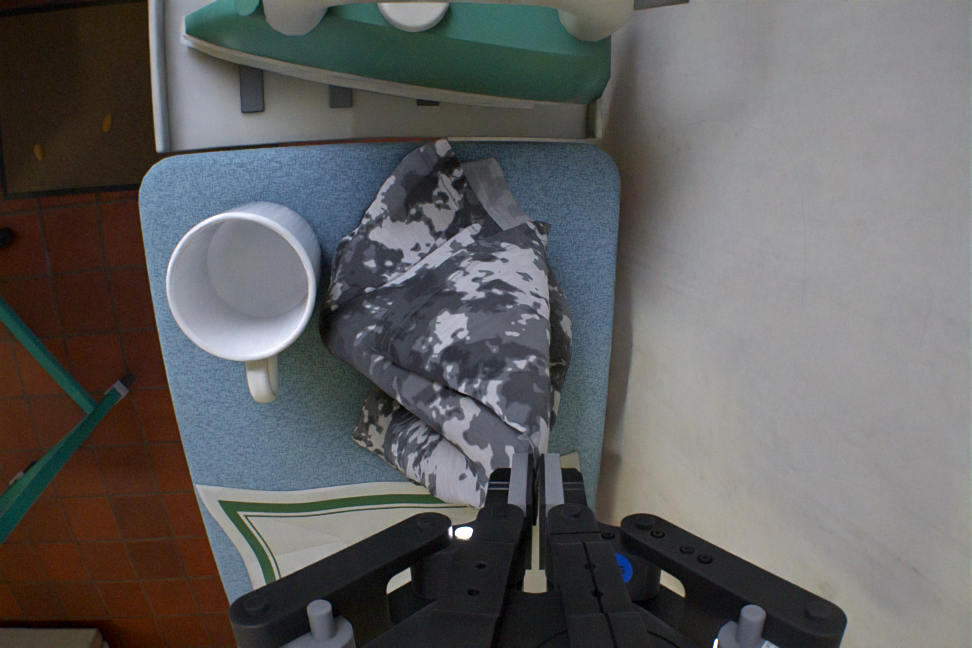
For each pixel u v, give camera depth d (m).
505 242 0.305
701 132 0.346
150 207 0.317
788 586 0.101
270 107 0.340
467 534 0.137
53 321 1.087
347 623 0.106
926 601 0.195
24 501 0.690
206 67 0.321
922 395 0.202
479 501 0.206
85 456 1.201
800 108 0.256
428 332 0.240
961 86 0.167
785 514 0.292
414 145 0.350
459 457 0.241
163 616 1.398
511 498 0.149
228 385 0.367
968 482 0.179
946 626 0.183
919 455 0.203
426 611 0.102
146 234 0.323
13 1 0.853
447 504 0.439
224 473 0.386
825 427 0.261
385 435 0.360
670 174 0.391
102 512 1.256
